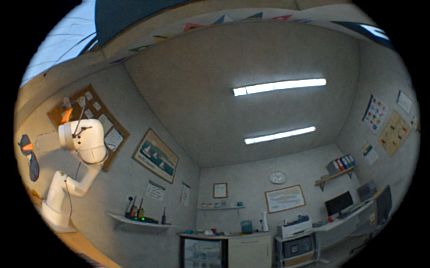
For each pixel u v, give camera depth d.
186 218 1.426
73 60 0.260
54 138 0.095
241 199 1.823
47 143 0.076
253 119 1.617
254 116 1.579
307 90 1.243
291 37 0.780
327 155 1.903
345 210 0.859
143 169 1.095
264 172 2.140
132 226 0.602
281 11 0.371
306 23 0.560
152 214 0.912
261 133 1.817
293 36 0.765
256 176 2.121
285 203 1.512
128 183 0.840
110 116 0.828
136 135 1.135
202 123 1.669
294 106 1.438
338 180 1.393
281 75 1.139
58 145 0.104
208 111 1.523
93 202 0.423
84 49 0.636
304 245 0.568
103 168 0.642
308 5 0.186
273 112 1.524
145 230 0.693
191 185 1.993
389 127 0.483
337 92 1.188
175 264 0.567
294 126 1.707
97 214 0.388
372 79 0.611
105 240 0.258
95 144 0.186
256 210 1.579
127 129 1.026
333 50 0.748
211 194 2.038
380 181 0.518
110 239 0.306
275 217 1.372
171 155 1.686
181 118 1.601
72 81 0.400
